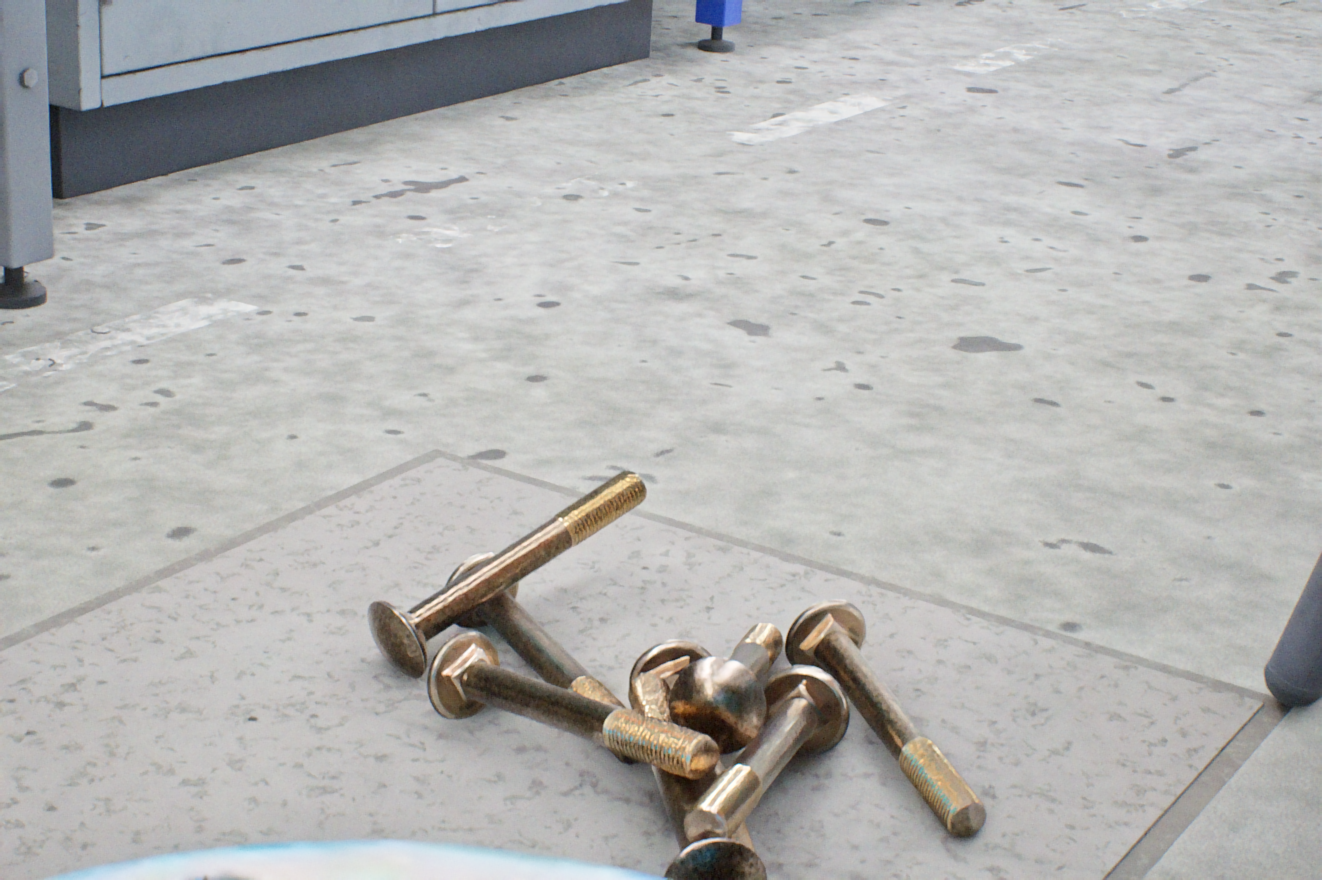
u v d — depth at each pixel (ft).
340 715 3.396
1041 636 3.805
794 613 3.826
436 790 3.201
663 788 3.079
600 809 3.177
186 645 3.587
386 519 4.111
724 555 4.041
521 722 3.406
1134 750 3.430
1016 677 3.643
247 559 3.912
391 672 3.538
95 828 3.055
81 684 3.444
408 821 3.117
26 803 3.107
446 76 7.334
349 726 3.365
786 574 3.977
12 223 5.066
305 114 6.793
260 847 1.298
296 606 3.745
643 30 8.263
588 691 3.384
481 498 4.230
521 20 7.412
